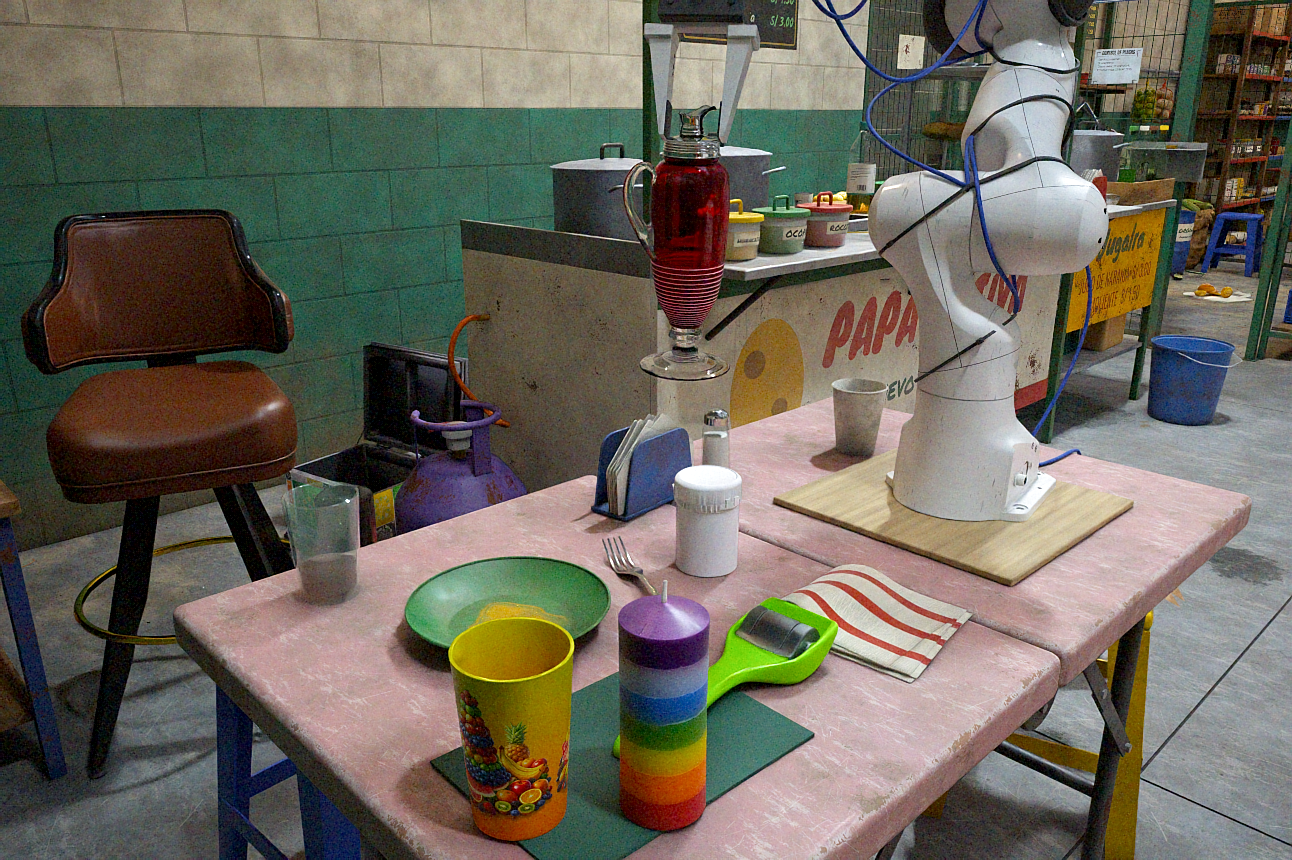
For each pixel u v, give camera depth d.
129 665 1.857
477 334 2.469
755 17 1.994
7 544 1.668
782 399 2.338
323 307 3.225
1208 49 7.710
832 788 0.695
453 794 0.689
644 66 1.859
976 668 0.845
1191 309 6.207
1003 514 1.128
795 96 4.628
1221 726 1.969
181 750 1.897
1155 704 2.044
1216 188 8.027
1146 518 1.159
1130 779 1.554
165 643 1.779
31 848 1.640
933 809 1.713
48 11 2.513
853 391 1.406
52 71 2.550
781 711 0.785
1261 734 1.943
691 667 0.616
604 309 2.094
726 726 0.760
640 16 3.870
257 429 1.760
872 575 0.969
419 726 0.765
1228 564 2.681
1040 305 3.208
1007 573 1.000
